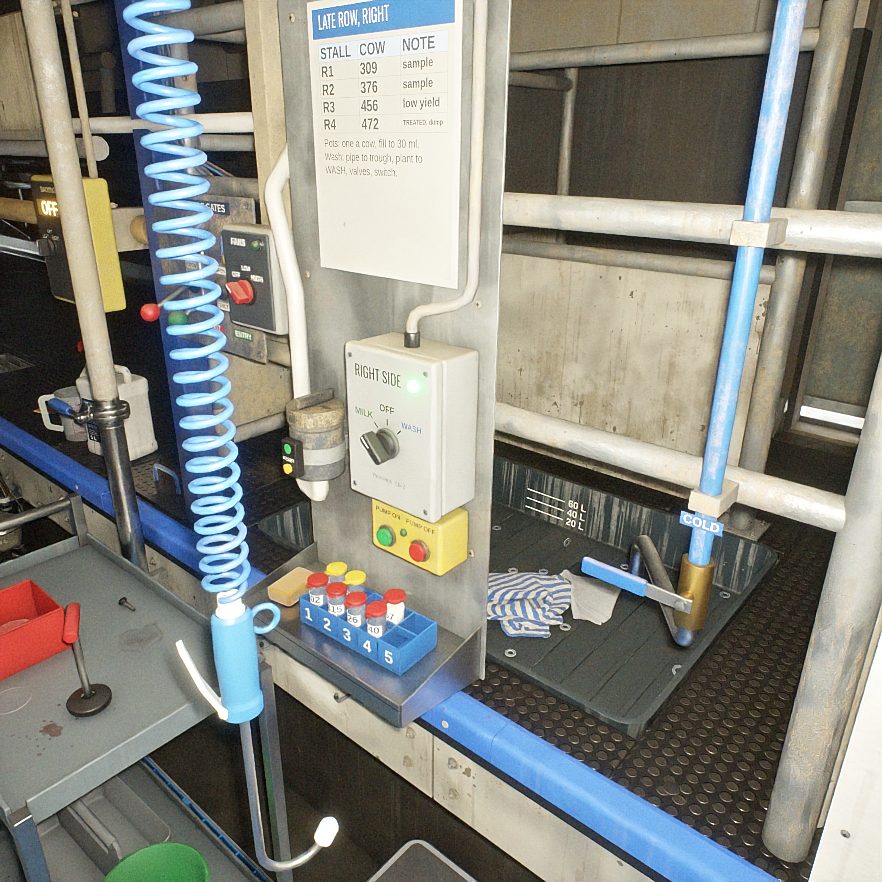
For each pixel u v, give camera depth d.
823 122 1.417
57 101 1.306
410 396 0.914
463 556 1.056
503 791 1.145
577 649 1.557
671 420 1.834
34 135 1.583
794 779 0.902
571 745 1.136
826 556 1.671
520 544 1.966
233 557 0.586
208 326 0.485
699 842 0.929
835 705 0.844
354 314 1.081
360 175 0.989
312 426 1.078
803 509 0.808
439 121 0.878
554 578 1.766
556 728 1.169
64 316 3.907
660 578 1.018
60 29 4.507
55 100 1.303
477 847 1.668
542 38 2.576
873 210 2.256
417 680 1.039
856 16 1.971
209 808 2.163
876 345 2.371
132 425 2.111
